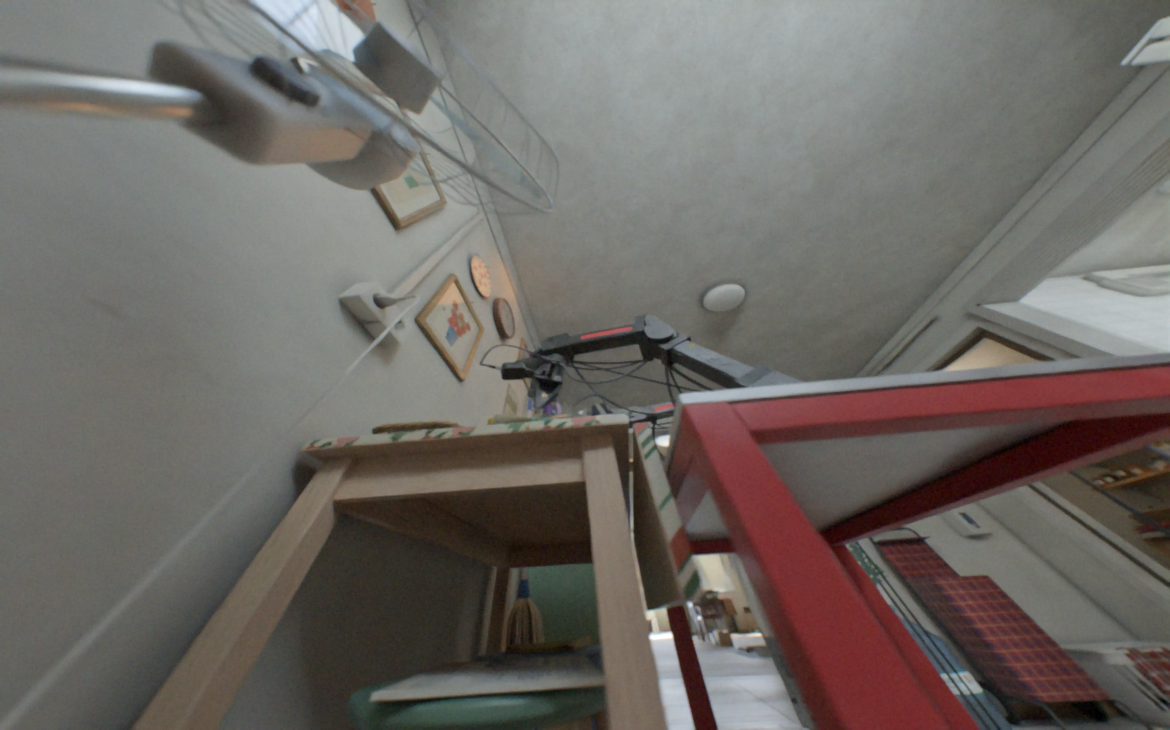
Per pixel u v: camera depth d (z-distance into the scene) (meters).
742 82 1.292
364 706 0.293
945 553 1.992
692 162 1.514
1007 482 0.393
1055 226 1.596
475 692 0.280
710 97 1.325
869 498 0.548
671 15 1.139
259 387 0.388
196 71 0.172
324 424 0.471
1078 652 1.475
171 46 0.166
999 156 1.551
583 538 0.953
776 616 0.163
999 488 0.408
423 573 0.643
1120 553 1.649
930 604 1.704
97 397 0.261
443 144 1.183
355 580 0.479
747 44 1.206
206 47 0.394
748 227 1.784
